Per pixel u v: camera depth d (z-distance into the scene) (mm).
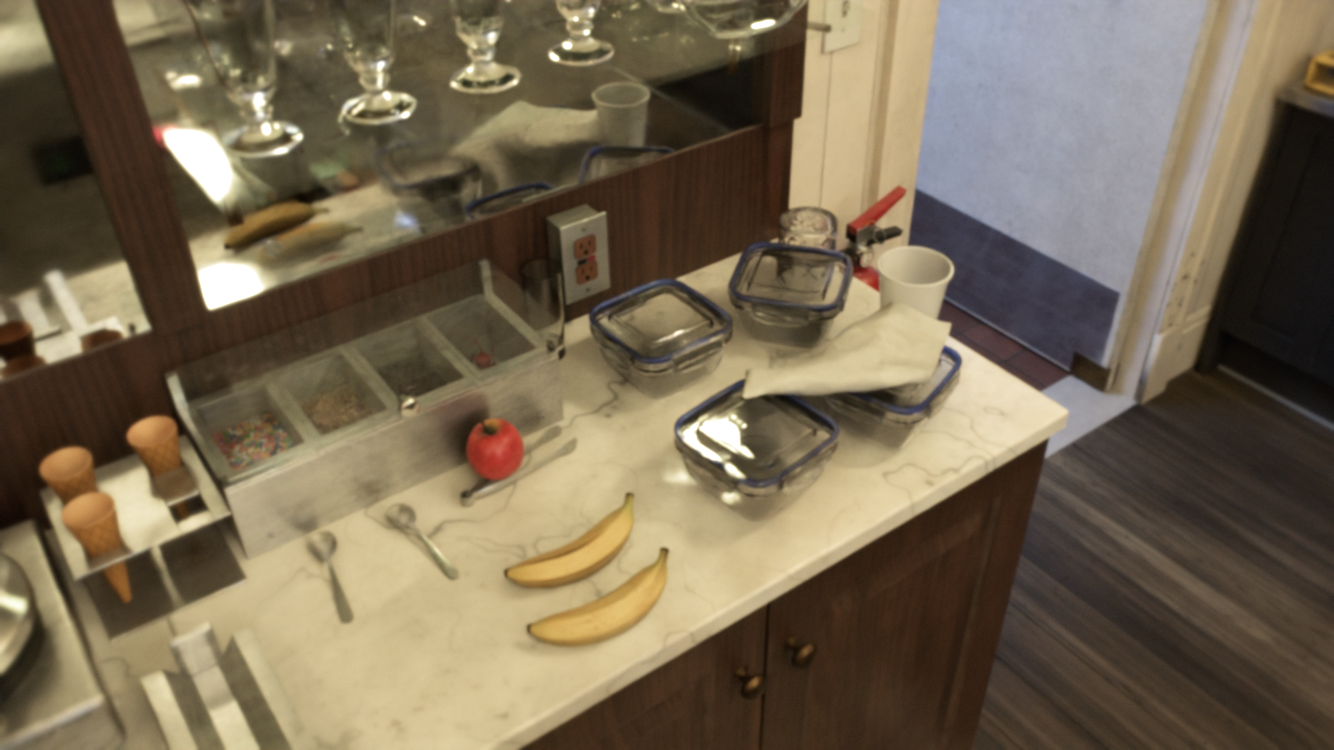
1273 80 2478
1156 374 2823
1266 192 2633
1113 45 2501
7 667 975
